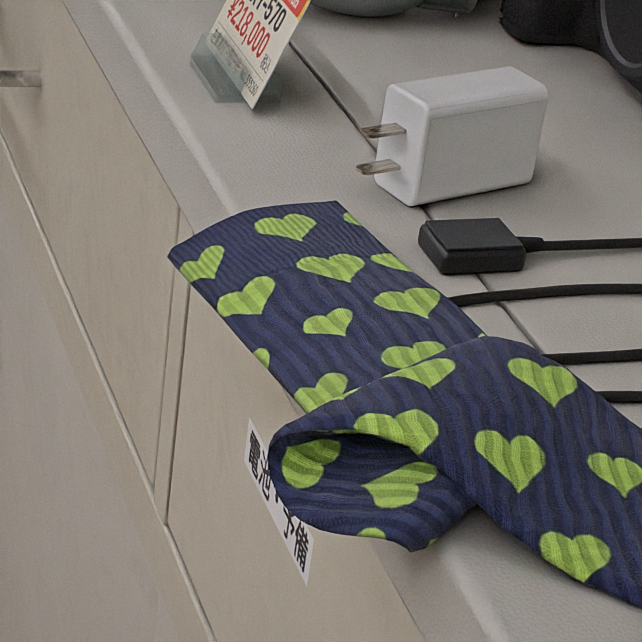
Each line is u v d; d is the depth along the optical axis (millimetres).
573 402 453
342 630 533
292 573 575
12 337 1188
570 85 695
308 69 678
